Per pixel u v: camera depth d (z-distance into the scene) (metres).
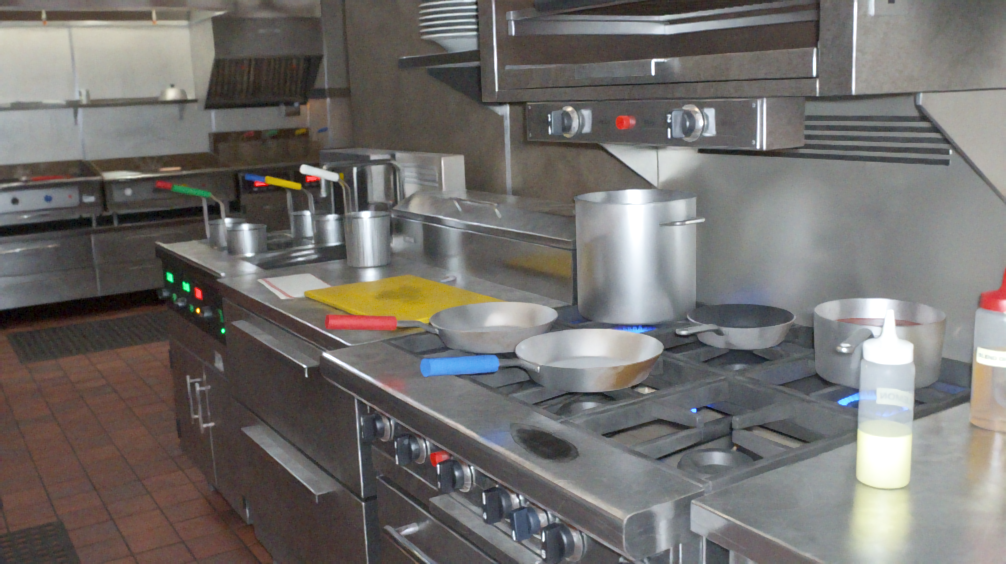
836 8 1.211
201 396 3.090
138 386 4.842
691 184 2.126
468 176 3.159
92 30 7.022
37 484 3.616
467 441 1.382
